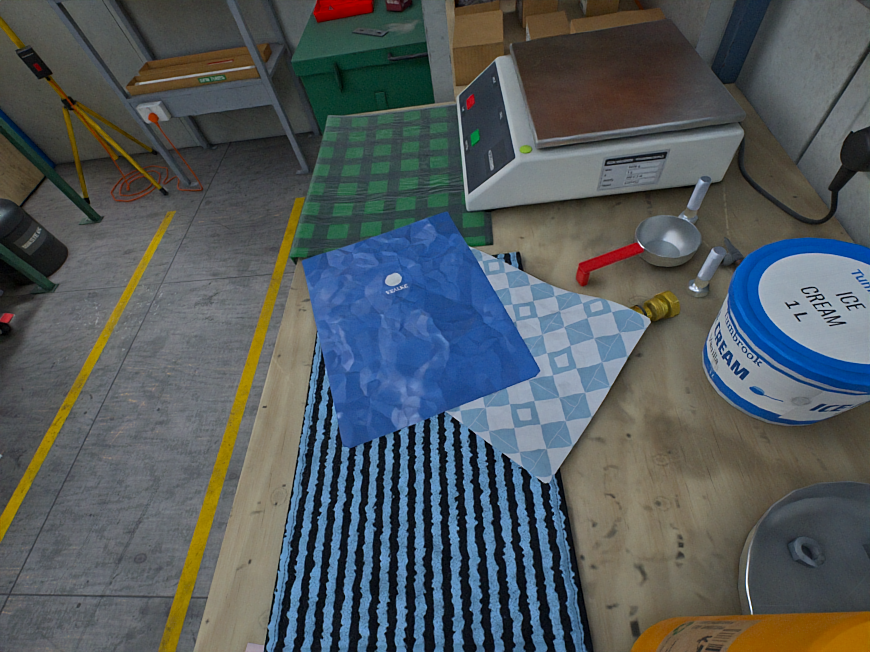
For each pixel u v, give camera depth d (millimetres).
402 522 345
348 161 647
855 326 286
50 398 1646
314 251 542
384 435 389
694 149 460
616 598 301
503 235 516
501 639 294
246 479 389
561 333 409
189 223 2149
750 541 282
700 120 440
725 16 626
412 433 386
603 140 467
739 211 485
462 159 561
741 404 352
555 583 307
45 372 1724
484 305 452
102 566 1264
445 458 369
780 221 469
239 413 1491
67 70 2206
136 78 1983
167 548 1267
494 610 303
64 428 1559
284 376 446
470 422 382
